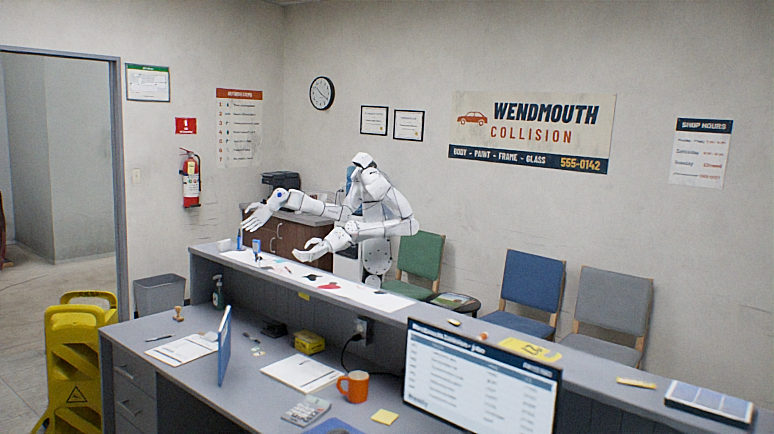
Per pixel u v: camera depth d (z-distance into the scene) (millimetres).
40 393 3524
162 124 4607
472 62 4106
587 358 1850
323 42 5064
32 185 6377
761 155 3030
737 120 3084
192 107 4786
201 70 4796
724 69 3098
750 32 3004
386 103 4668
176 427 2582
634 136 3438
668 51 3268
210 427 2727
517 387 1653
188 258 4979
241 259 2813
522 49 3846
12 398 3451
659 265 3424
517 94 3896
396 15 4505
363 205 3024
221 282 3030
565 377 1707
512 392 1666
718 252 3211
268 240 5103
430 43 4324
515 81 3904
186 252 4954
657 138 3355
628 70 3420
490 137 4067
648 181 3413
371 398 2185
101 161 6375
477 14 4039
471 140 4172
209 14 4773
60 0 3910
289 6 5302
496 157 4053
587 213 3676
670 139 3310
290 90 5418
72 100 6048
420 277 4631
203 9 4725
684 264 3333
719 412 1487
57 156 6021
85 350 2958
